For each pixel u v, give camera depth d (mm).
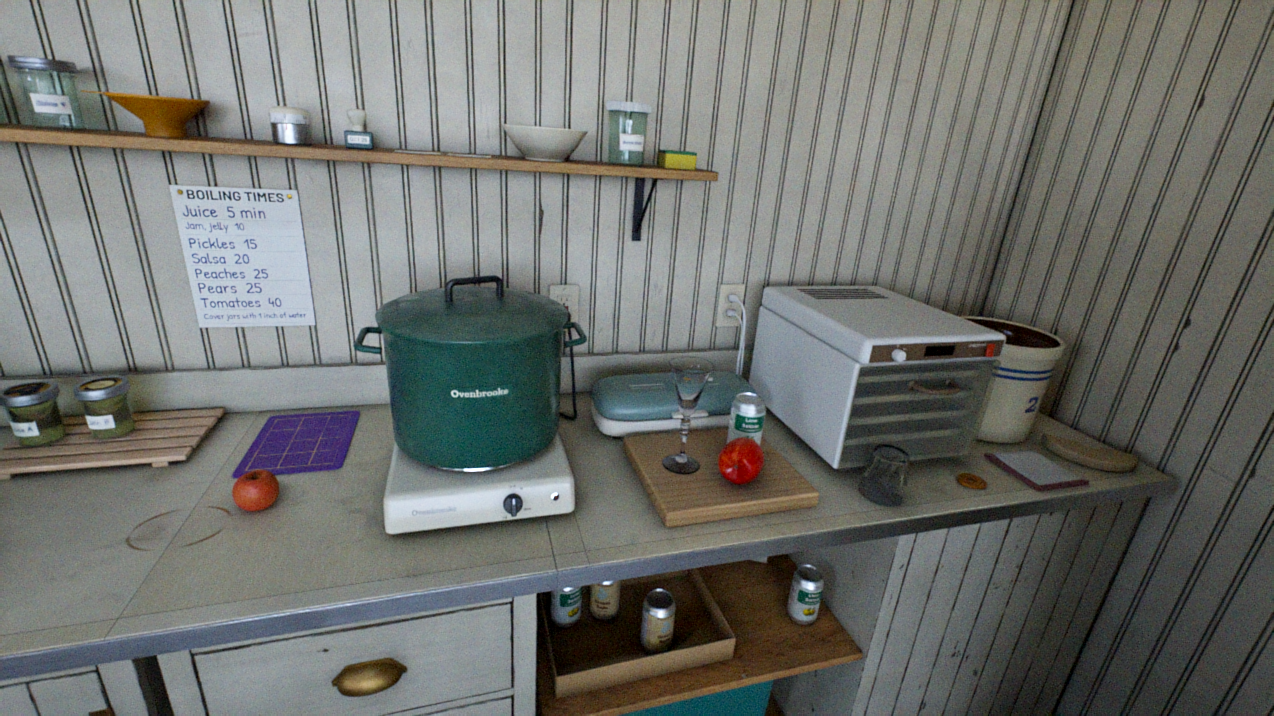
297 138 1009
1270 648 1166
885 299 1349
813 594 1247
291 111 992
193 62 1026
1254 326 1169
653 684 1120
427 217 1223
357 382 1287
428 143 1174
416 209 1212
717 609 1243
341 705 877
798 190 1448
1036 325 1607
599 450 1195
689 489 1028
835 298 1322
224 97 1054
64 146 1015
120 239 1086
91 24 971
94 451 1034
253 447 1111
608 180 1304
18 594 755
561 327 966
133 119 1028
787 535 977
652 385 1285
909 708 1338
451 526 911
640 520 986
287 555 852
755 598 1351
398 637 863
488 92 1172
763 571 1439
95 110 1010
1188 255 1268
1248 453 1185
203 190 1093
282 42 1049
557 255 1332
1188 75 1257
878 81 1406
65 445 1054
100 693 760
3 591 758
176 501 950
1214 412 1236
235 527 901
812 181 1451
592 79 1219
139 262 1107
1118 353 1409
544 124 1224
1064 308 1531
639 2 1193
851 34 1345
